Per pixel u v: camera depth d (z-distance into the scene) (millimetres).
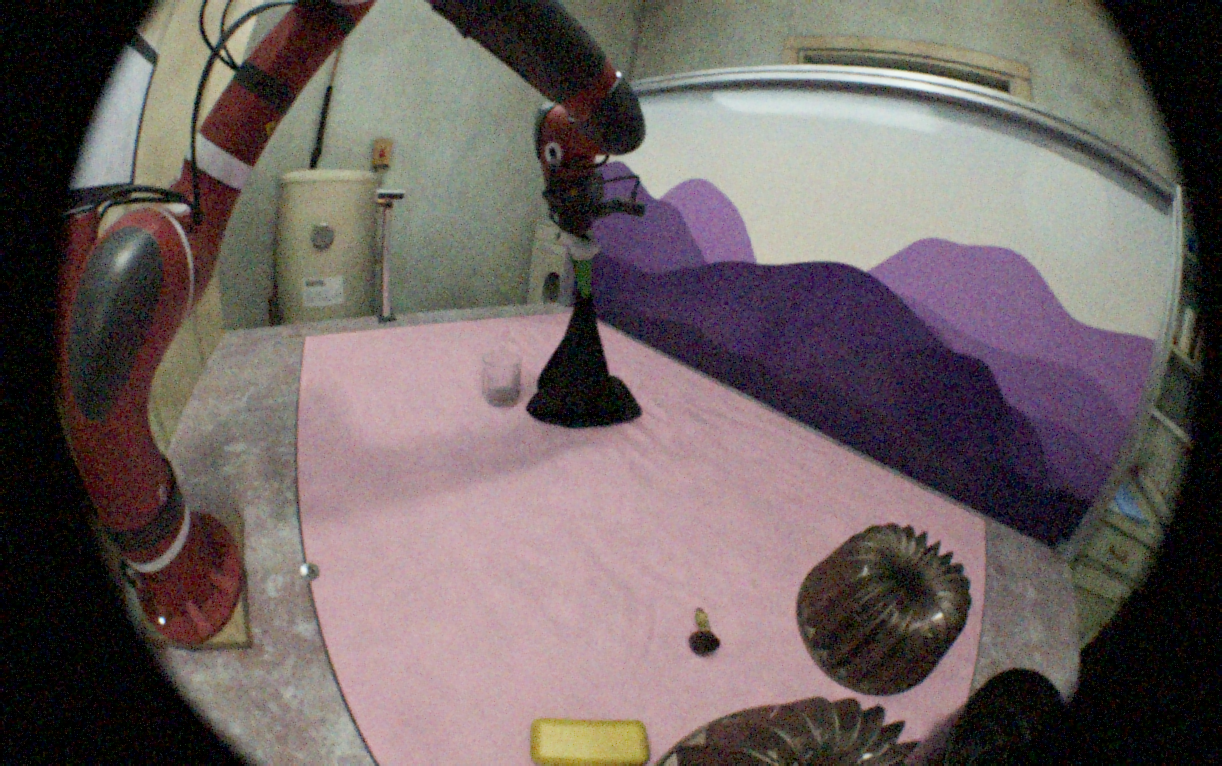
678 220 1077
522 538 422
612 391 709
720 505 544
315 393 574
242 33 402
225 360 540
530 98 1712
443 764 123
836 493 589
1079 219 304
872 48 1006
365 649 206
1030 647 146
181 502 139
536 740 164
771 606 358
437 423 611
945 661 212
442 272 1758
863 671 223
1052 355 390
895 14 880
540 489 518
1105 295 271
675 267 1104
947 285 572
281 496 330
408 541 362
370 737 117
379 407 604
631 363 1043
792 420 858
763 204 874
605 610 341
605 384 696
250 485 313
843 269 746
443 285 1785
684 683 257
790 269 844
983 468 508
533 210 1991
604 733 180
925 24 800
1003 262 469
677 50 1752
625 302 1275
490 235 1872
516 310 1324
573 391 700
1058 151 309
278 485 344
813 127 740
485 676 231
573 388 700
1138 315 191
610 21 1788
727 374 1005
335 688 147
